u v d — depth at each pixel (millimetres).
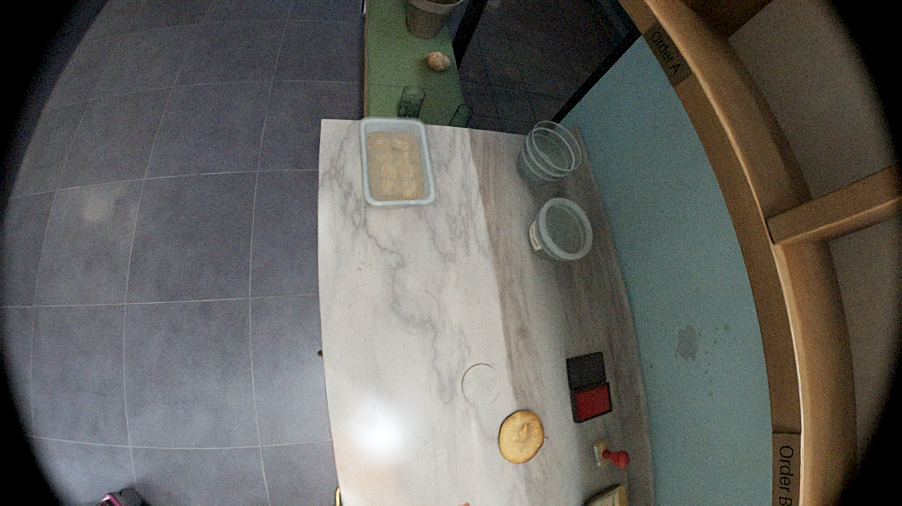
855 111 166
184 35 1320
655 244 484
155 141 1138
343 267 457
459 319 491
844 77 168
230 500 877
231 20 1448
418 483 399
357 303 448
